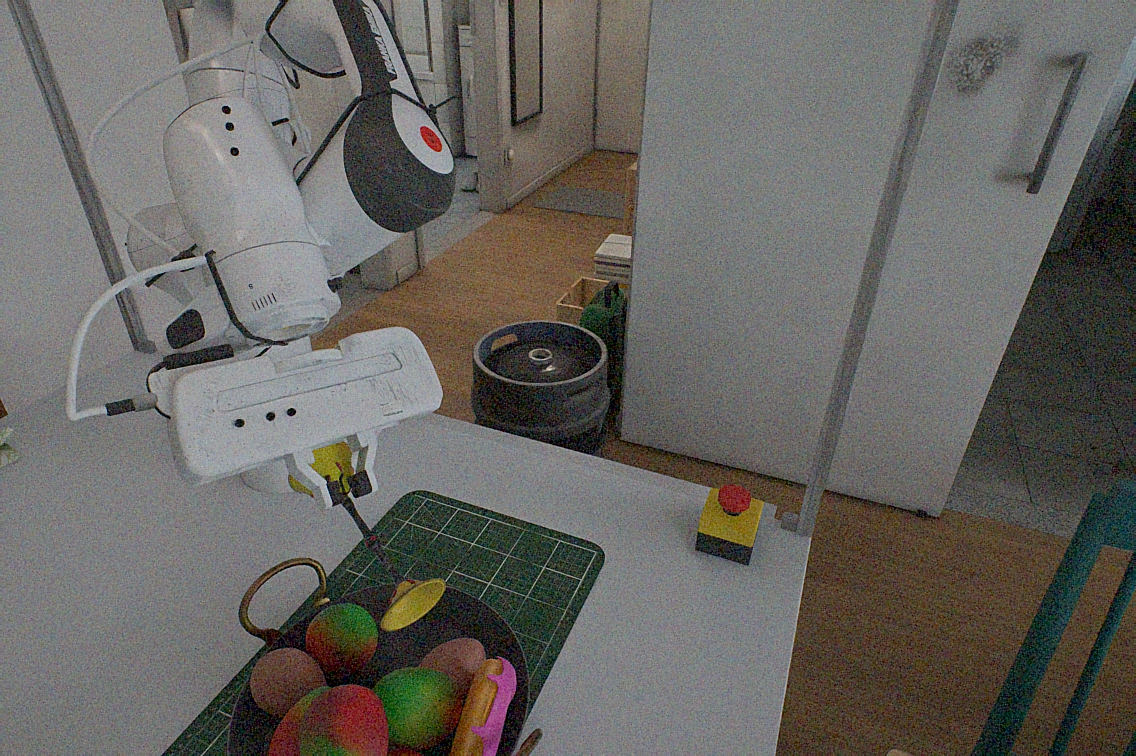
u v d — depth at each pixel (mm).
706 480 2124
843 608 1727
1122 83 3268
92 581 864
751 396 2025
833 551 1885
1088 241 3835
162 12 1883
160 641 792
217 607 832
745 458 2134
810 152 1658
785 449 2068
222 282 512
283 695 673
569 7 4488
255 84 836
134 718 717
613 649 787
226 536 928
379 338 567
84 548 910
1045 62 1426
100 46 1721
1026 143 1500
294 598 843
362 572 874
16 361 1620
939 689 1549
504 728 703
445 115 4988
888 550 1892
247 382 506
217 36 823
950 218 1618
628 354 2110
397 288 3255
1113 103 3311
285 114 874
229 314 511
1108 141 3415
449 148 601
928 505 1985
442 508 972
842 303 1800
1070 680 1576
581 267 3489
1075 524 1991
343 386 548
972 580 1810
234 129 532
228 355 518
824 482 888
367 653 716
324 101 3000
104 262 1241
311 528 941
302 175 579
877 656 1614
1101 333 2950
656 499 997
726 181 1760
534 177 4518
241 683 746
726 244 1837
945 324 1733
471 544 915
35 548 910
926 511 1991
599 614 827
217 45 822
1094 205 4344
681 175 1794
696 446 2180
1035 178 1473
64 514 962
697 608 836
